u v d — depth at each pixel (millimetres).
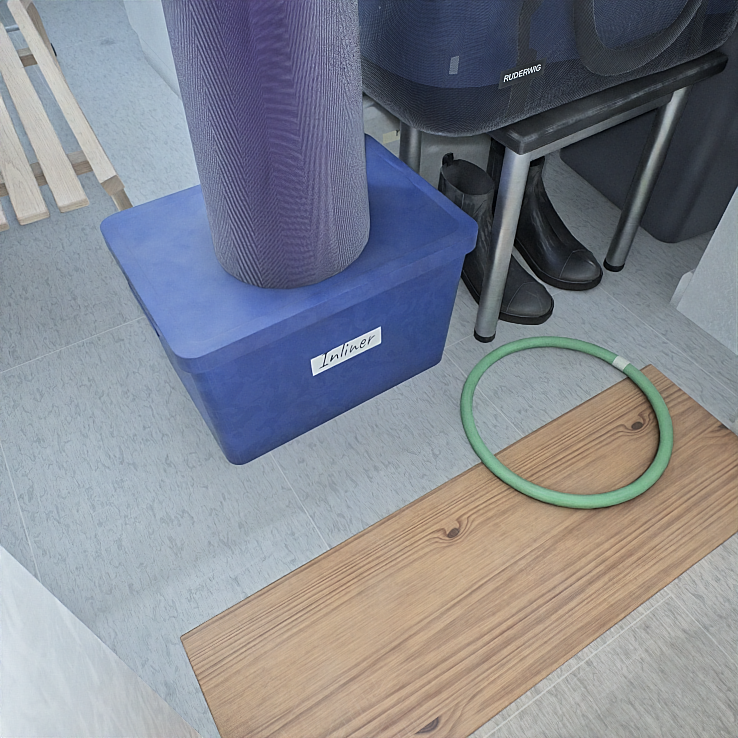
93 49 1659
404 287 762
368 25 661
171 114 1439
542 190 1051
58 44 1679
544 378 934
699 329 997
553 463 834
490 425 881
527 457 841
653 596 726
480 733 638
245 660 679
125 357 966
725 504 794
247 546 768
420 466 839
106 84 1533
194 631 699
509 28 609
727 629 702
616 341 981
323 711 647
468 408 873
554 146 774
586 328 999
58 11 1821
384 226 769
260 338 666
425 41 609
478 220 991
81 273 1091
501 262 858
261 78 531
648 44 687
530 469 829
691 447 849
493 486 813
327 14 525
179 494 814
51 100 1484
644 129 1071
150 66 1594
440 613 710
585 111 724
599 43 646
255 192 610
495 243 839
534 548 758
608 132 1151
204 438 870
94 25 1757
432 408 900
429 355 914
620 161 1148
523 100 672
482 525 778
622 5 654
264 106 548
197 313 675
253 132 565
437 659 678
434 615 708
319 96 564
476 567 744
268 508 801
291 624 703
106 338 992
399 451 854
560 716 648
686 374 938
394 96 675
